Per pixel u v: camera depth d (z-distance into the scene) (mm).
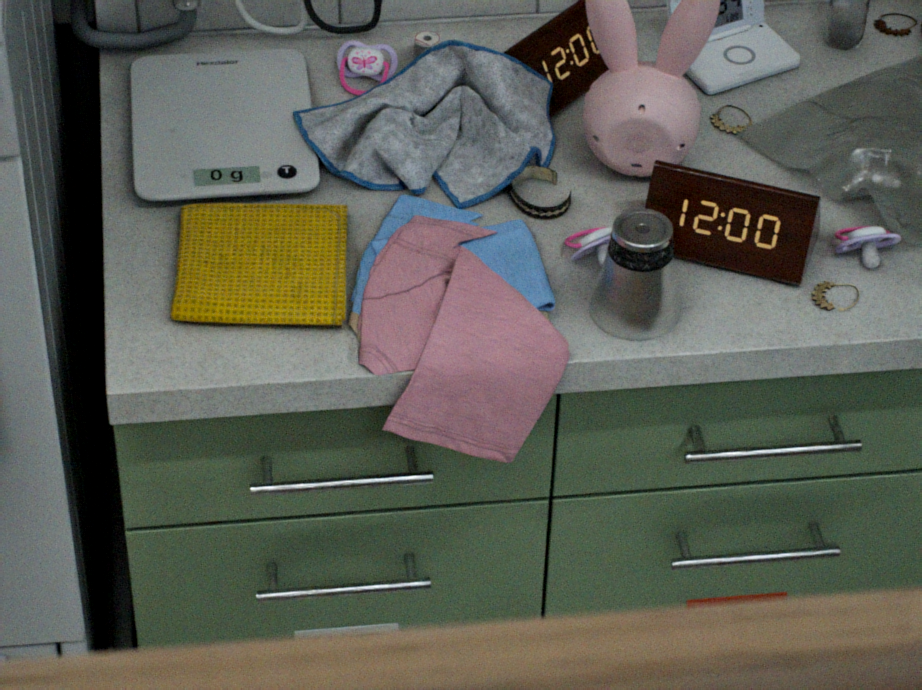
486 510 2158
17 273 1876
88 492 2400
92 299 2742
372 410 2051
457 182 2172
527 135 2196
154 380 1978
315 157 2173
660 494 2172
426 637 228
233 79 2258
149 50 2320
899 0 2411
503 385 2003
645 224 1995
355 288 2058
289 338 2019
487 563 2209
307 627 2241
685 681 226
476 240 2089
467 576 2218
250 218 2106
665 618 230
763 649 228
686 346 2023
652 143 2138
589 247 2070
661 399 2086
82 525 2260
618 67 2137
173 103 2228
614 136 2137
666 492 2172
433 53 2201
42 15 2185
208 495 2099
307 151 2179
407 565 2175
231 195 2135
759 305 2063
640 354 2014
